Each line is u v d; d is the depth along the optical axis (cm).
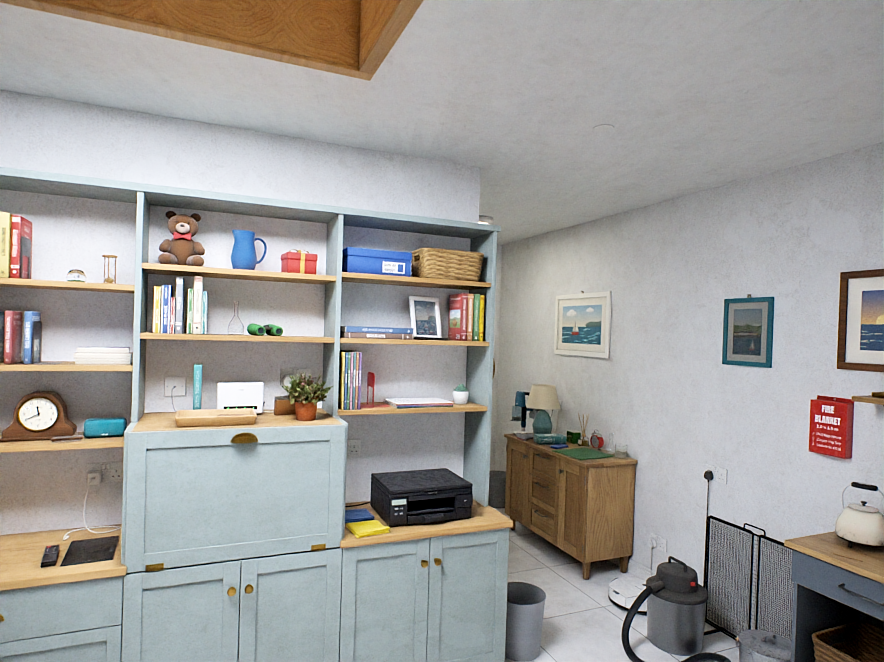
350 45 193.1
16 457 227.7
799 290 283.4
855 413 257.5
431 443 299.4
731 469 317.3
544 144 267.1
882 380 247.6
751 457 305.9
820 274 273.9
